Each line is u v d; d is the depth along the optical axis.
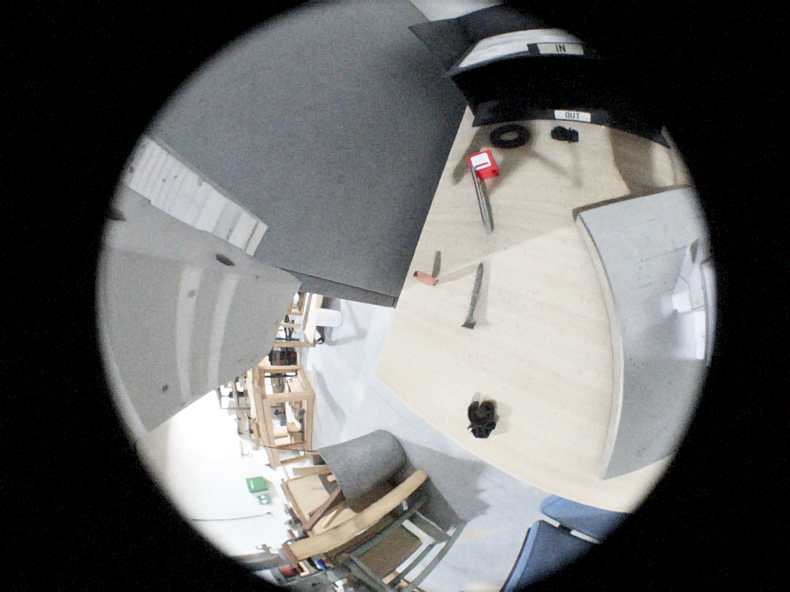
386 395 1.105
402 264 0.198
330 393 1.660
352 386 1.388
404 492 0.579
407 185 0.164
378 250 0.167
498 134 0.104
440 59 0.055
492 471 0.526
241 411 2.762
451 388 0.113
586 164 0.054
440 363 0.123
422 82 0.107
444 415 0.111
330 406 1.638
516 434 0.073
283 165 0.076
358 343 1.408
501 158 0.107
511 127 0.094
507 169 0.104
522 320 0.090
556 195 0.077
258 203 0.075
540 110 0.068
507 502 0.379
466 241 0.125
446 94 0.140
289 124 0.062
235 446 1.704
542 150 0.080
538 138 0.080
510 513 0.324
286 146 0.070
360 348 1.380
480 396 0.097
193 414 1.386
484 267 0.112
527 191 0.093
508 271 0.100
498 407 0.087
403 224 0.179
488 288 0.109
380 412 1.115
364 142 0.110
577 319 0.066
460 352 0.114
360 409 1.272
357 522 0.321
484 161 0.106
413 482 0.666
